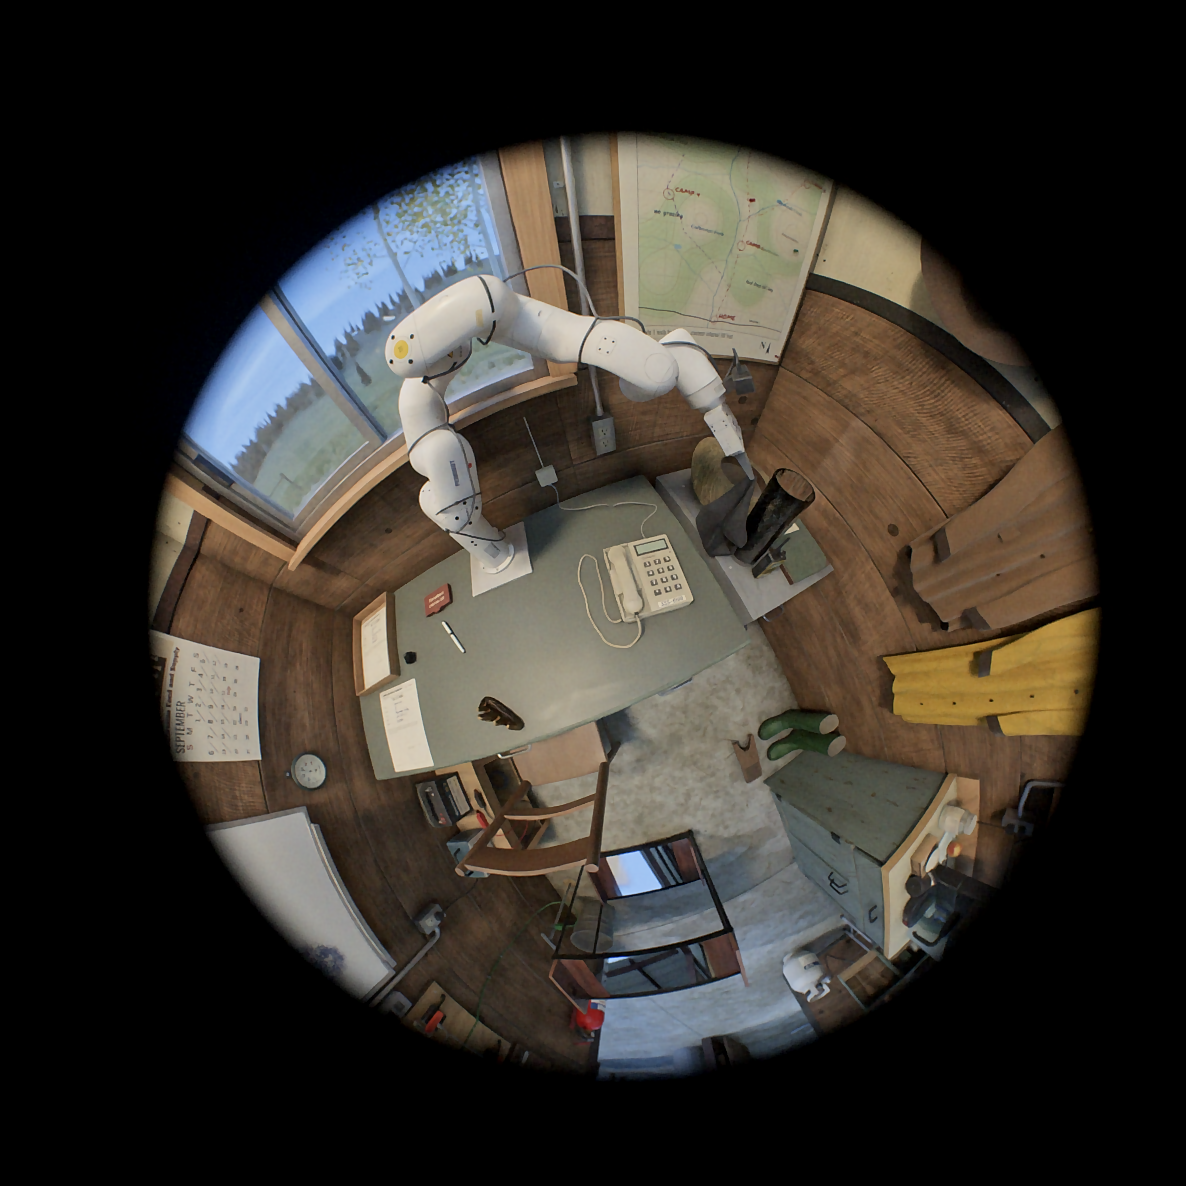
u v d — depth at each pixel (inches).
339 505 11.27
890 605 18.51
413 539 21.53
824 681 34.39
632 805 39.45
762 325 11.75
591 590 23.63
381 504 15.36
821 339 10.26
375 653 21.56
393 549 20.67
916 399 6.31
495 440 17.36
